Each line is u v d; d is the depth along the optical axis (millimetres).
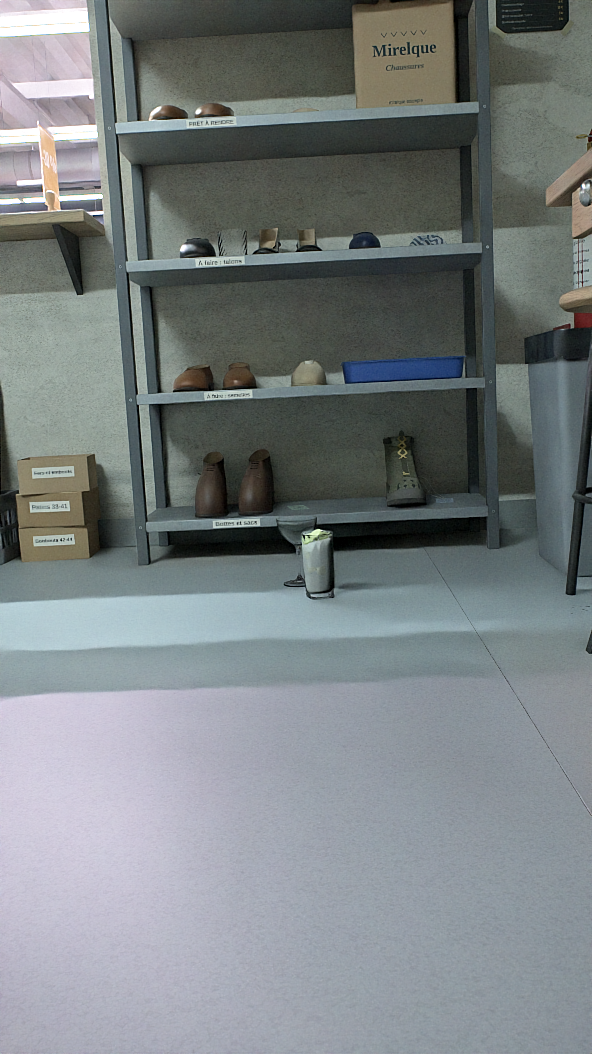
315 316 2681
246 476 2503
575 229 1317
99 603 2008
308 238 2609
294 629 1701
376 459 2738
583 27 2554
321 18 2483
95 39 2582
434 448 2730
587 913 748
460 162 2594
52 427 2742
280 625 1736
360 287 2667
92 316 2693
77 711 1305
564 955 695
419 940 723
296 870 839
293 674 1427
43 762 1124
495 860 839
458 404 2710
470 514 2414
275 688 1363
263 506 2473
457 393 2705
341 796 988
